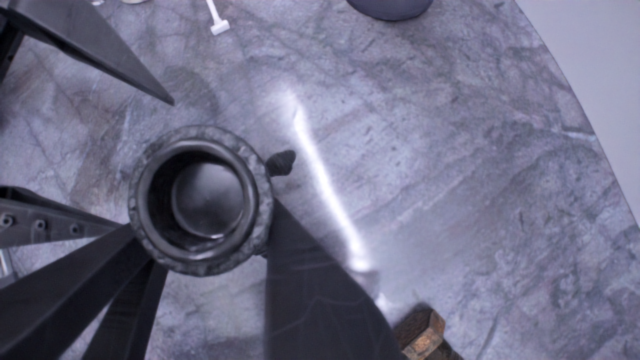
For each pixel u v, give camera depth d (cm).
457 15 24.9
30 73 27.4
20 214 10.3
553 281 21.7
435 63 24.4
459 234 22.7
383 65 24.7
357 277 22.8
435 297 22.3
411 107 24.1
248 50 25.6
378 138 24.0
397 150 23.8
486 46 24.4
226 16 26.2
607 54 18.5
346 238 23.2
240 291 23.2
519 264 22.1
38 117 26.6
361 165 23.8
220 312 23.1
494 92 23.9
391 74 24.5
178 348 22.9
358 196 23.5
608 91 19.7
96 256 7.2
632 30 16.4
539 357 20.9
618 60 17.9
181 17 26.5
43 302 5.3
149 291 8.9
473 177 23.2
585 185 22.4
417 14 24.8
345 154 24.0
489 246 22.5
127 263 7.9
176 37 26.3
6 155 26.3
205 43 25.9
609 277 21.3
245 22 25.9
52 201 13.2
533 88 23.7
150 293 9.0
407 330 20.1
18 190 12.7
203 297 23.3
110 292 7.1
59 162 25.6
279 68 25.2
